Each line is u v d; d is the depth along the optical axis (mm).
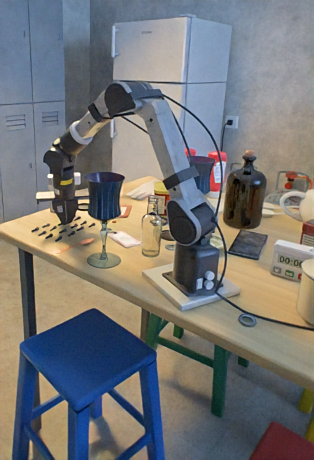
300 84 2483
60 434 1300
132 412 1167
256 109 2702
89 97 3704
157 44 2362
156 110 728
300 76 2472
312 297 668
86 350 1020
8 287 2159
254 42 2609
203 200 767
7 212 2721
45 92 2741
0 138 2548
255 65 2639
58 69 2783
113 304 2014
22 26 2489
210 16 2765
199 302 726
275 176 2722
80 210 1207
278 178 2545
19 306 1989
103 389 908
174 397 1450
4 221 2719
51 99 2795
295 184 2645
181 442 1277
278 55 2529
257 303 742
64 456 1227
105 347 1032
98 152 3803
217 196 1346
